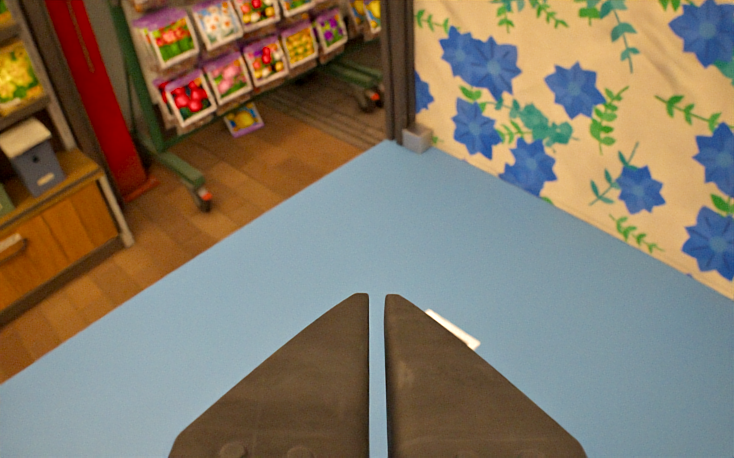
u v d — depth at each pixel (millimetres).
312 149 2306
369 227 813
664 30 557
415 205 844
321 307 705
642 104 628
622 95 642
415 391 114
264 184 2146
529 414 106
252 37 2067
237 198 2091
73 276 1821
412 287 721
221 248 799
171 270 1824
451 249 769
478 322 672
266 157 2285
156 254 1888
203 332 685
